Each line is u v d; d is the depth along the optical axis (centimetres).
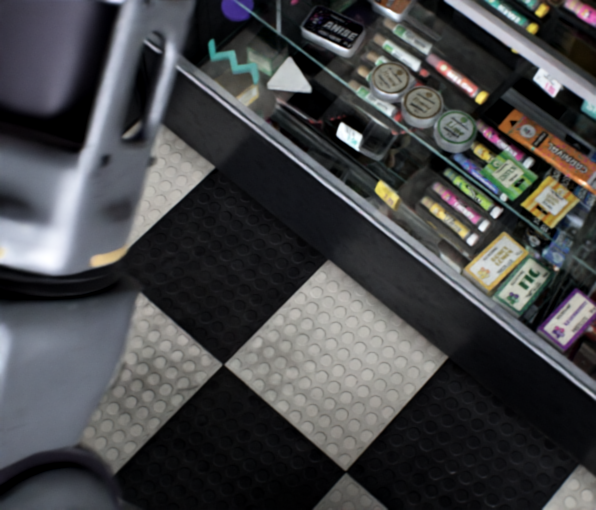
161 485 206.3
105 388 53.9
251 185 226.8
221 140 221.2
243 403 213.0
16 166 47.5
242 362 216.4
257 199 229.9
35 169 47.4
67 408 52.1
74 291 49.8
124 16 46.8
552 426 205.7
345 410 212.8
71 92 49.0
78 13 48.4
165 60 53.2
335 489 206.5
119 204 51.6
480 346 203.3
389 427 211.6
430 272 195.3
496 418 212.7
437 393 214.6
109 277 52.6
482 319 194.7
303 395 213.9
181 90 217.6
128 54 47.5
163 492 205.7
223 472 207.5
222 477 207.1
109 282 52.2
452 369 216.6
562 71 131.4
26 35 48.3
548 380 193.3
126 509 67.2
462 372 216.4
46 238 47.6
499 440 210.9
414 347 218.4
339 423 211.8
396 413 212.8
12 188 47.6
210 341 218.1
